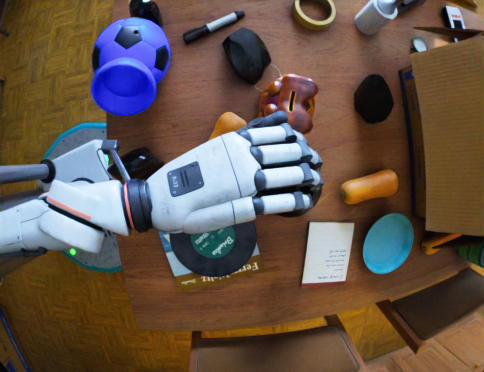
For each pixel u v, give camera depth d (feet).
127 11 1.701
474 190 1.127
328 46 1.827
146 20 1.358
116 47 1.239
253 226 1.779
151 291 1.765
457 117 1.184
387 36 1.868
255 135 1.103
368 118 1.815
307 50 1.815
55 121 3.979
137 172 1.504
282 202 1.007
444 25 1.925
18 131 3.901
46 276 4.003
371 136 1.867
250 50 1.618
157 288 1.768
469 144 1.137
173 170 1.032
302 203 1.040
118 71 1.285
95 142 2.720
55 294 4.022
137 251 1.752
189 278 1.760
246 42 1.604
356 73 1.849
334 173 1.849
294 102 1.424
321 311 1.872
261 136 1.112
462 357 3.303
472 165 1.131
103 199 0.923
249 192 0.983
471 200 1.144
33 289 3.971
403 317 1.888
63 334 4.037
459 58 1.102
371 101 1.652
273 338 1.993
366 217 1.879
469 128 1.127
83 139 3.223
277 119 1.213
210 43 1.760
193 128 1.766
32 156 3.947
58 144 3.189
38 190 2.616
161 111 1.746
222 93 1.776
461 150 1.185
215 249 1.763
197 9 1.745
